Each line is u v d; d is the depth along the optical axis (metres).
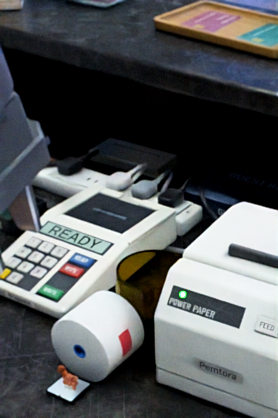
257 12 1.086
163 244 0.979
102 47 0.999
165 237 0.978
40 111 1.341
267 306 0.708
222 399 0.763
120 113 1.278
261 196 1.063
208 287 0.729
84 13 1.110
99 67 1.003
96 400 0.782
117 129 1.290
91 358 0.780
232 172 1.116
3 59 0.517
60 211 0.978
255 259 0.744
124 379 0.807
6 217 1.026
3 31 1.056
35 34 1.035
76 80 1.291
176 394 0.792
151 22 1.085
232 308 0.719
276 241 0.779
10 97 0.555
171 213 0.972
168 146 1.244
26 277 0.902
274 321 0.702
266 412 0.745
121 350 0.782
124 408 0.774
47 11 1.114
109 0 1.138
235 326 0.716
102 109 1.294
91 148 1.232
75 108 1.324
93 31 1.048
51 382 0.801
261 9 1.147
